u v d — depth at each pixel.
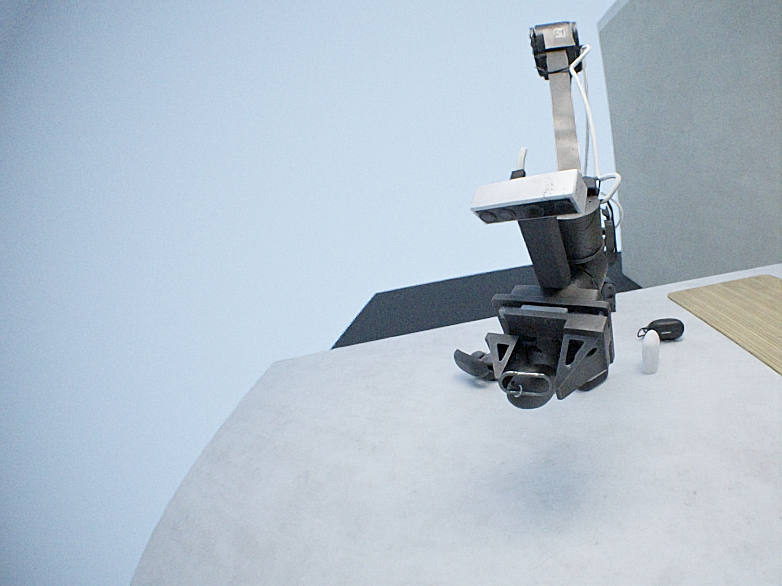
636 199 3.164
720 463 0.348
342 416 0.529
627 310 0.758
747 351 0.537
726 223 1.917
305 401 0.581
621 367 0.560
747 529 0.266
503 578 0.270
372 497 0.370
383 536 0.319
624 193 3.419
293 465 0.425
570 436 0.434
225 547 0.283
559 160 0.449
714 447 0.371
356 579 0.270
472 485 0.379
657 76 2.198
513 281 4.257
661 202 2.692
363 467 0.418
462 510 0.347
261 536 0.308
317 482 0.394
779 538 0.246
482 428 0.471
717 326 0.624
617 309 0.771
